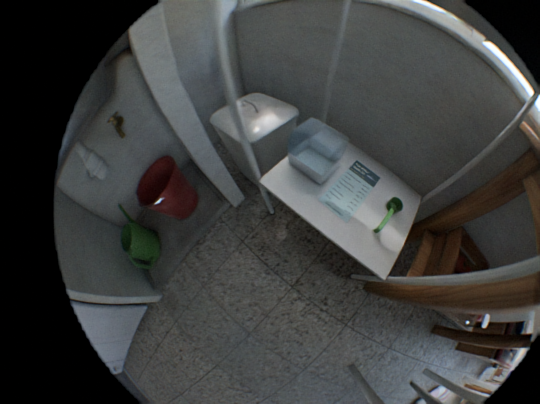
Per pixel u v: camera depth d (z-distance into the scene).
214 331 0.454
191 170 0.709
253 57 0.469
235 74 0.575
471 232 0.427
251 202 0.709
